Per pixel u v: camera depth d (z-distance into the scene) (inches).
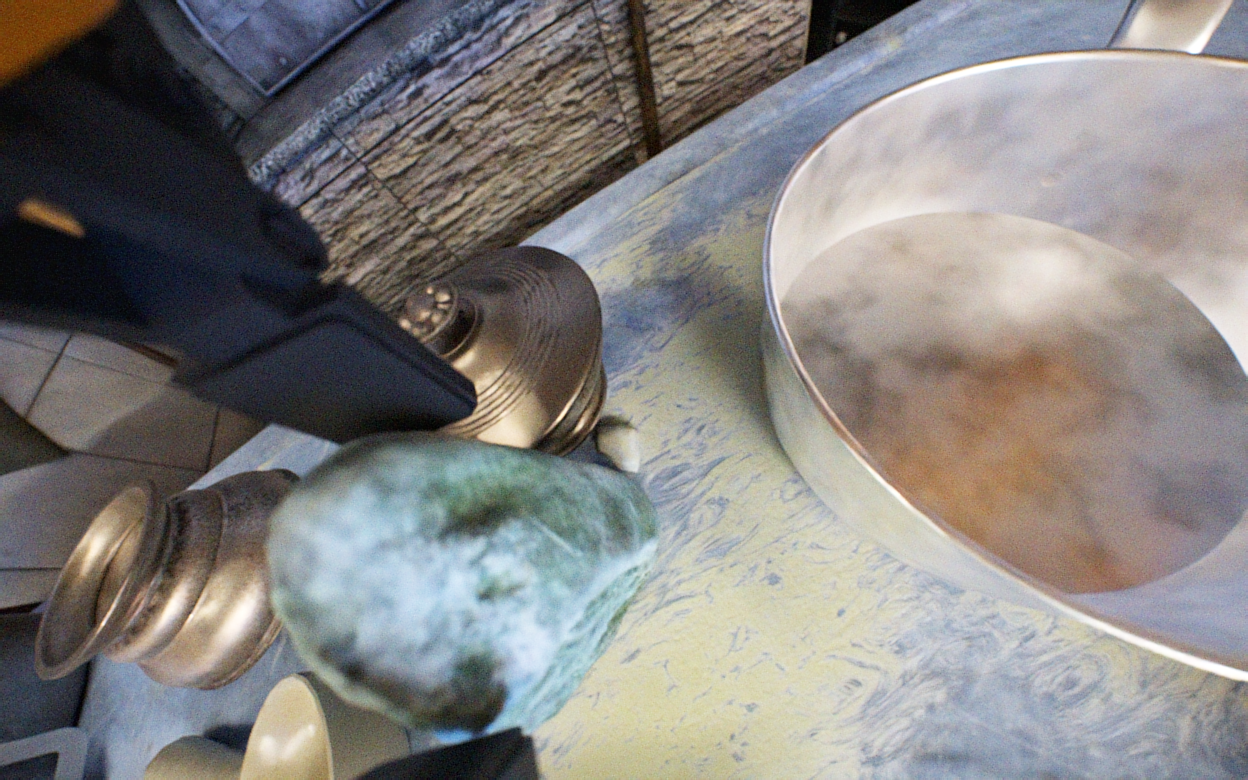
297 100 27.84
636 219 9.87
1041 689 3.99
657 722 5.21
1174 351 4.61
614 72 30.14
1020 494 4.68
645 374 7.80
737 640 5.35
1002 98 4.81
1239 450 3.93
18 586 15.78
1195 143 3.98
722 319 7.71
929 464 5.23
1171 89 3.84
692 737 5.00
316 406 2.30
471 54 24.87
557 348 5.35
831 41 55.11
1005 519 4.64
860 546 5.33
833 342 6.49
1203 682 3.48
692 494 6.50
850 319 6.55
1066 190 5.39
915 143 5.56
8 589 15.43
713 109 37.00
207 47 28.79
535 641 2.35
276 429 11.37
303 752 6.12
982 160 5.66
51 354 21.44
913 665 4.54
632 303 8.71
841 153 5.30
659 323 8.22
